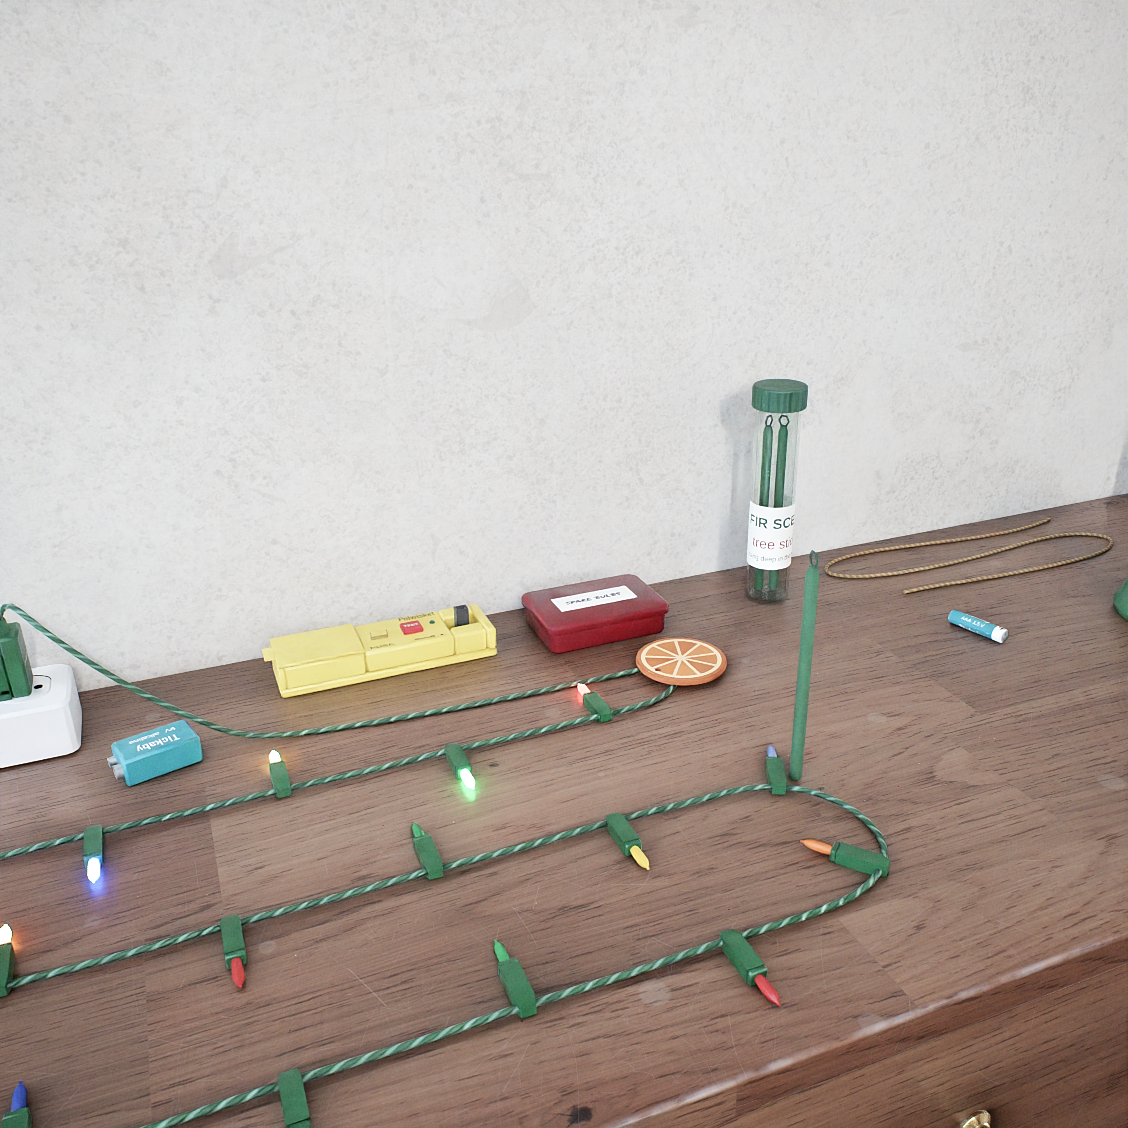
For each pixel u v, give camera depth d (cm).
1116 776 59.6
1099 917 49.4
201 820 57.5
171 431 67.0
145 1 58.1
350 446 71.8
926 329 86.3
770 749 61.7
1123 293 92.8
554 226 71.4
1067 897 50.7
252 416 68.6
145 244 62.5
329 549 74.0
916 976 46.3
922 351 86.9
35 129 58.4
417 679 71.3
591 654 74.1
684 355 78.8
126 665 71.6
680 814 57.2
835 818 56.6
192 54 59.9
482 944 48.6
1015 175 84.0
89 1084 42.0
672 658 71.7
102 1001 45.9
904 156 79.5
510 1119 40.2
